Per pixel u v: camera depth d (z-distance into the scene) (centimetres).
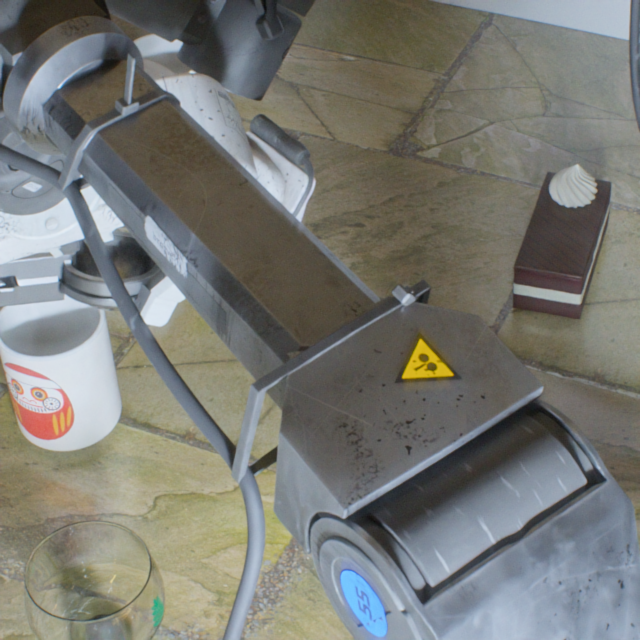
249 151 79.0
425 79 143.0
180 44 133.1
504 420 50.5
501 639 46.9
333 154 135.3
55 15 59.8
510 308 119.7
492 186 130.9
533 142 135.1
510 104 139.5
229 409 113.4
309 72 144.9
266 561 102.9
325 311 51.5
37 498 107.9
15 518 106.7
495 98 140.3
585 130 136.1
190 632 98.9
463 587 46.7
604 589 48.7
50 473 109.6
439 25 149.8
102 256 56.5
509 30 148.6
